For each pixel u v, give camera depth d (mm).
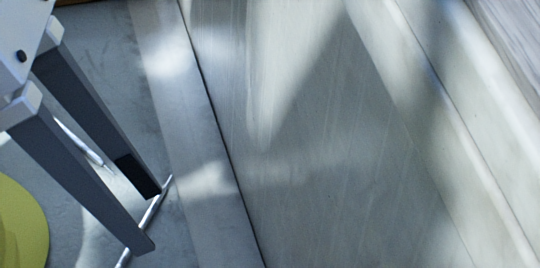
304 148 555
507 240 277
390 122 410
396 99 349
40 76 484
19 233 701
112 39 881
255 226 732
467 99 290
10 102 419
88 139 794
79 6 911
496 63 277
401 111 346
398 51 339
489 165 282
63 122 805
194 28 859
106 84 840
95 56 864
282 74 577
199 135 806
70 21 895
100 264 708
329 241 534
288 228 626
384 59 354
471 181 296
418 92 327
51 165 451
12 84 411
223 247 727
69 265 705
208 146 798
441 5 298
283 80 577
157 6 919
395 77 346
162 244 724
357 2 373
